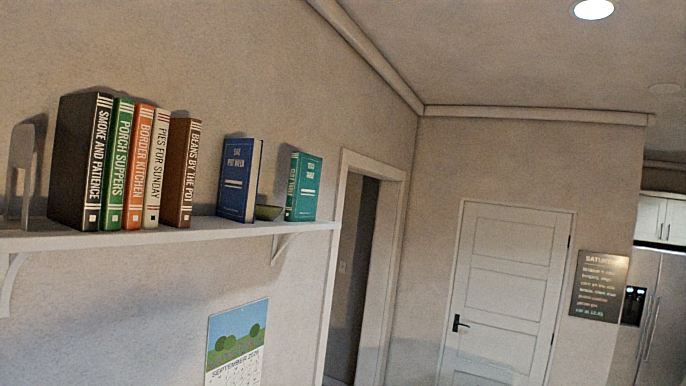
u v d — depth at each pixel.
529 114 2.497
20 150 0.490
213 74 0.974
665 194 3.029
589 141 2.352
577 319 2.342
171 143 0.736
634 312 3.036
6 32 0.511
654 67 1.499
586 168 2.357
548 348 2.436
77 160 0.551
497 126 2.643
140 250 0.836
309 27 1.364
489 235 2.677
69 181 0.562
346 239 3.330
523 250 2.563
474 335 2.694
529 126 2.540
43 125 0.607
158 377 0.913
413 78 2.274
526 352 2.516
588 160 2.353
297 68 1.329
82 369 0.717
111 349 0.782
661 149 3.015
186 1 0.855
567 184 2.412
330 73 1.553
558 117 2.407
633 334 2.976
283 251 1.392
